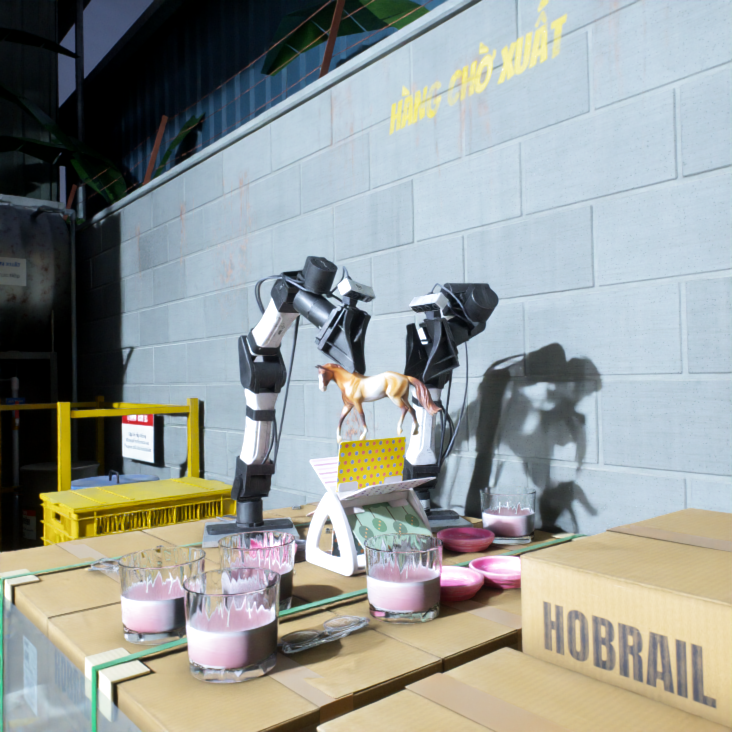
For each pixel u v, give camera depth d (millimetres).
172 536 1651
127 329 3872
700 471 1387
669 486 1436
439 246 1956
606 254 1549
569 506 1625
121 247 3944
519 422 1737
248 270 2807
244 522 1621
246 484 1593
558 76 1648
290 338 2561
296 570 1334
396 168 2100
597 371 1567
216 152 3024
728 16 1344
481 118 1836
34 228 4199
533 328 1705
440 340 1335
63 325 4344
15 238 4086
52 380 4192
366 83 2214
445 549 1477
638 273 1490
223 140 2931
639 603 662
